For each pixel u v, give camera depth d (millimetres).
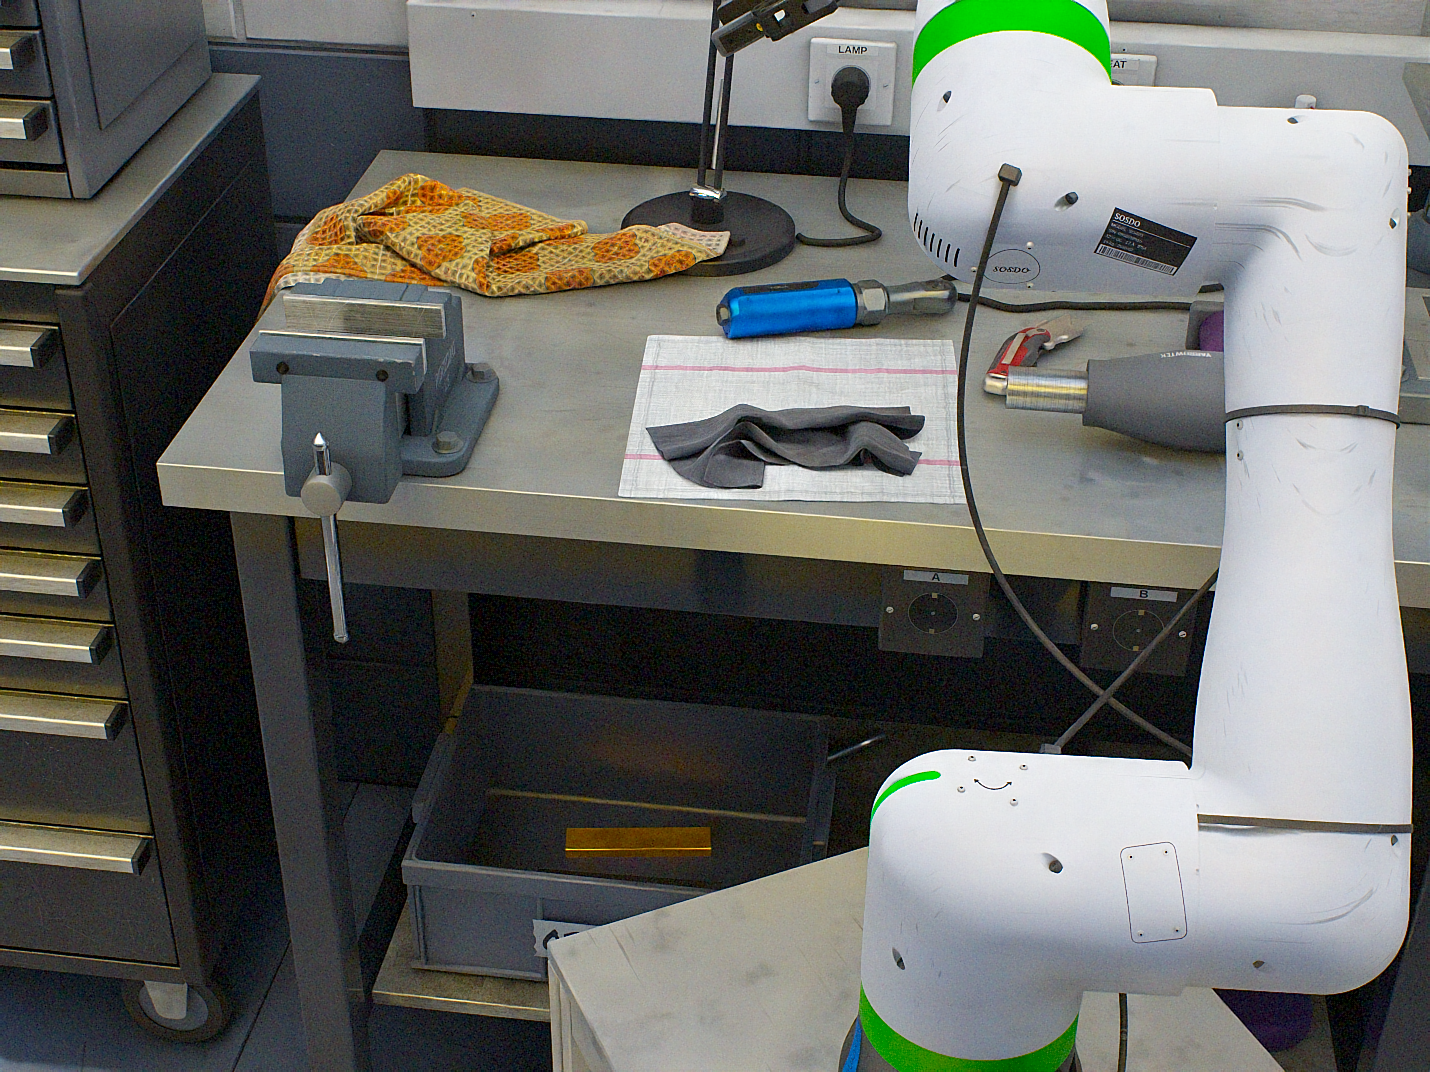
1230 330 1200
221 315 2014
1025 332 1754
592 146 2134
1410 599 1509
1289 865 1121
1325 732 1126
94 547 1832
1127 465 1606
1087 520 1536
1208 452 1624
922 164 1200
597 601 1679
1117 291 1217
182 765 2015
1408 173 1199
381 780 2662
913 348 1770
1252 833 1130
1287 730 1131
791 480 1577
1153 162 1159
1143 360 1600
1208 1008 1347
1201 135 1162
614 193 2053
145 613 1872
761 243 1909
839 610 1651
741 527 1555
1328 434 1154
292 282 1857
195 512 1986
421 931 2035
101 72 1784
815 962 1380
